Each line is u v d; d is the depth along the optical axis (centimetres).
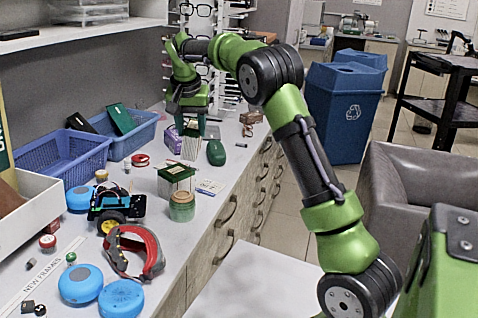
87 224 93.4
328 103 303.2
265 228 237.9
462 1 511.1
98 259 82.1
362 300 43.1
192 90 78.8
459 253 16.2
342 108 304.8
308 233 236.2
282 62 47.4
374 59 369.8
